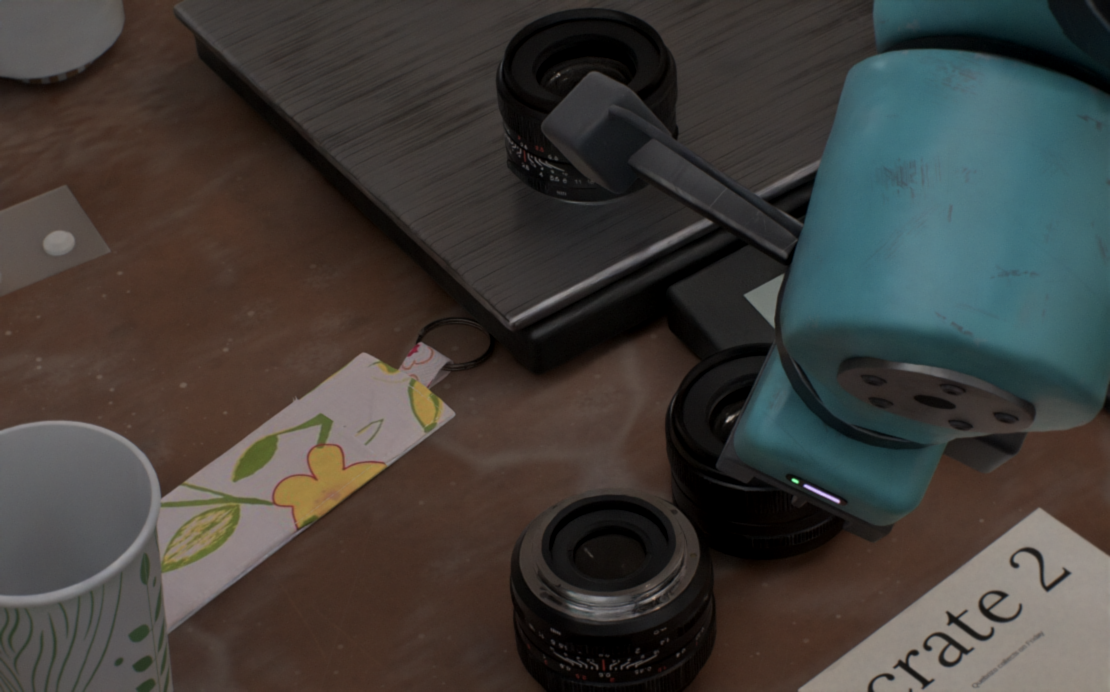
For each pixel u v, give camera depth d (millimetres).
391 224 1110
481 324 1079
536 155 1064
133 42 1242
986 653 952
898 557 988
